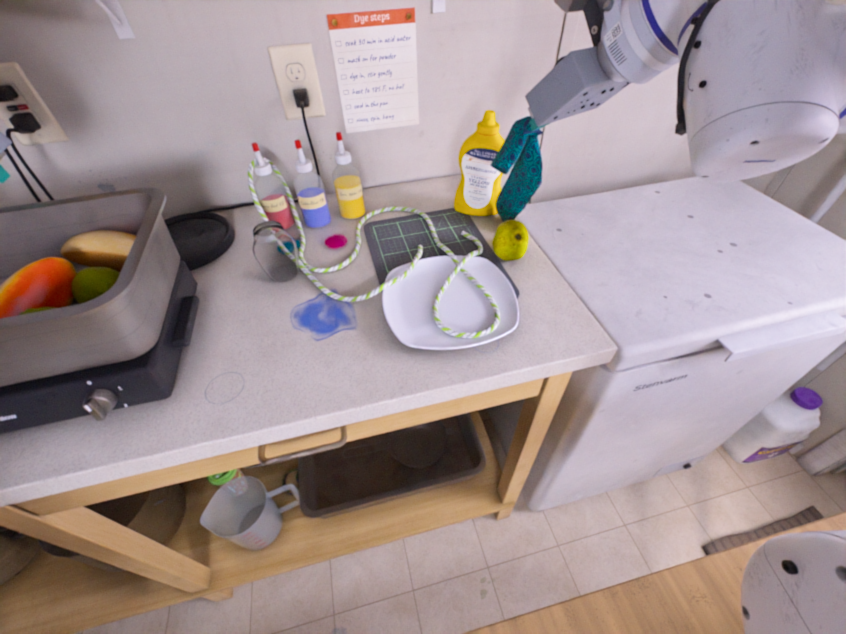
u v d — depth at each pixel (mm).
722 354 705
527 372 535
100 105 685
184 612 1086
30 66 628
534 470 1081
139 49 645
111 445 470
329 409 495
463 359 544
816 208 1134
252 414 494
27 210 515
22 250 545
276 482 1170
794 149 325
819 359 849
